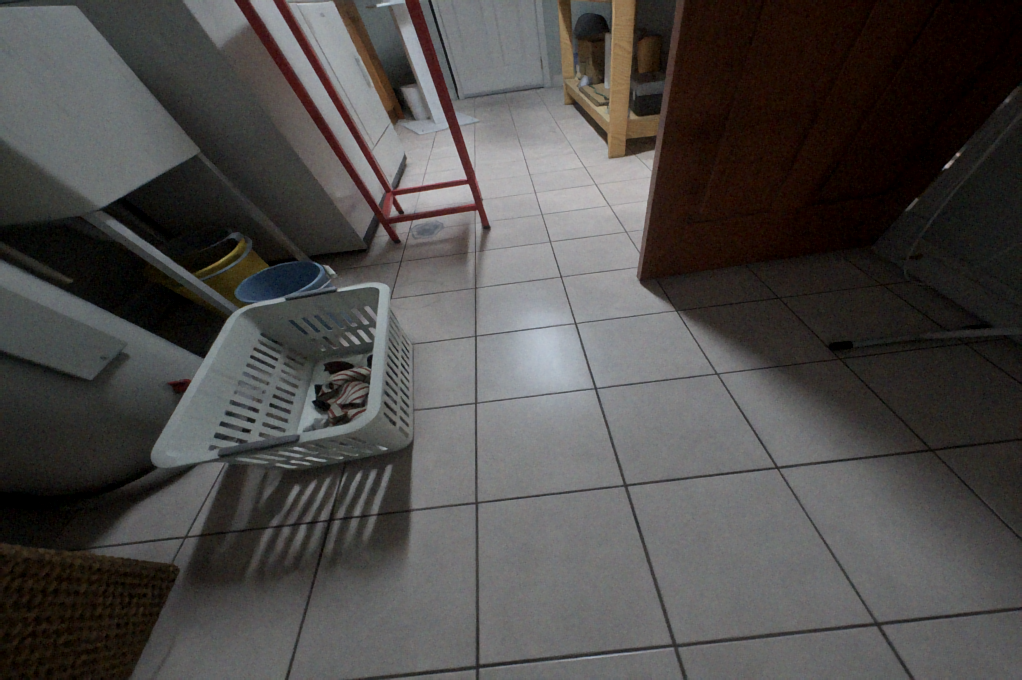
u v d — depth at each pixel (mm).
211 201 1245
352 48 1746
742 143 804
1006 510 623
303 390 967
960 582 561
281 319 928
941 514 629
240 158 1131
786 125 781
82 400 680
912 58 699
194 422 668
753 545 625
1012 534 598
